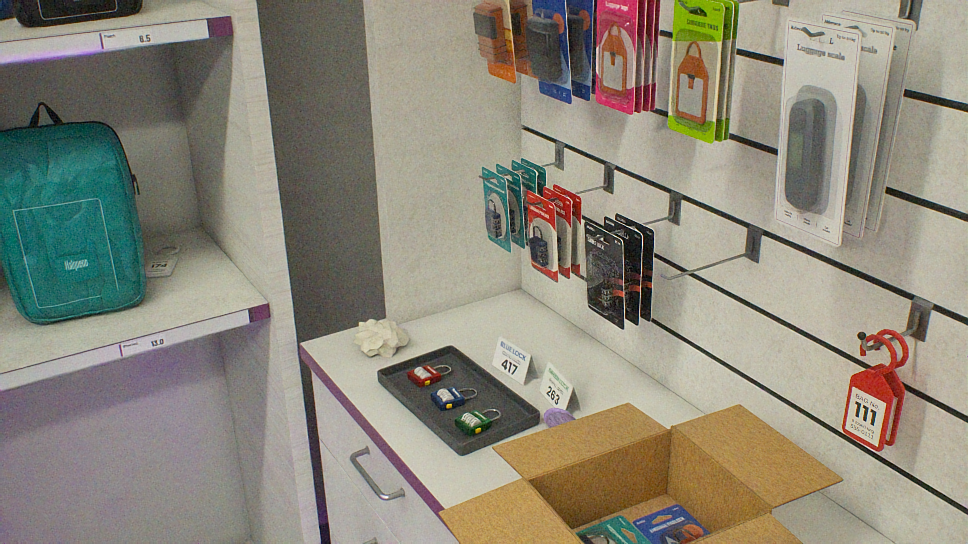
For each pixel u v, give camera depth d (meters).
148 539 2.209
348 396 1.539
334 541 1.877
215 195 1.828
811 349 1.252
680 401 1.509
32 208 1.506
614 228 1.396
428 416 1.445
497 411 1.473
